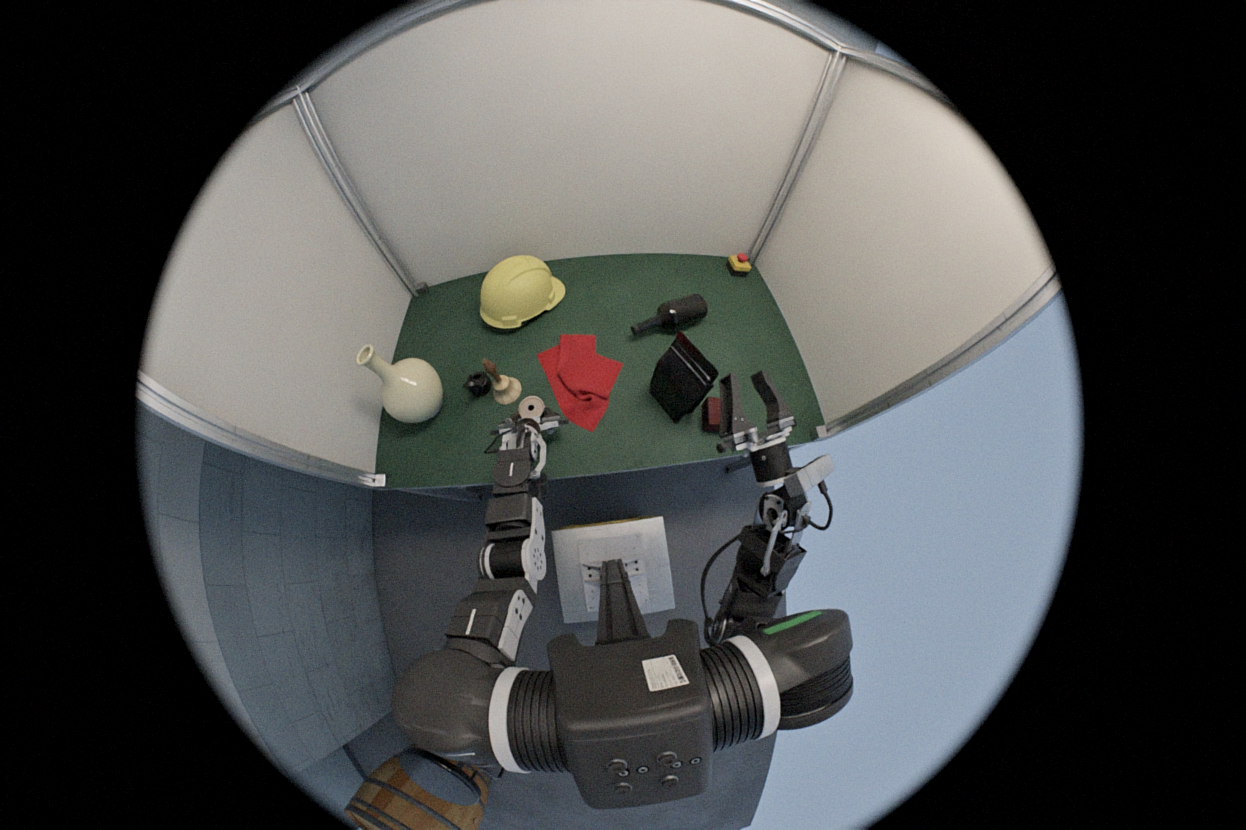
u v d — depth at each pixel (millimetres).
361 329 593
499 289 657
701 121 407
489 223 684
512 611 246
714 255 915
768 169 525
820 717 92
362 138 239
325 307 431
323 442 453
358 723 459
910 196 198
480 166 486
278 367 304
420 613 1109
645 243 858
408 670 139
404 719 93
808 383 751
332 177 275
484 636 197
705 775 77
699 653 171
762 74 214
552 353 760
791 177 507
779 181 559
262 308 227
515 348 767
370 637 913
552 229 759
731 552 1255
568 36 160
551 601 1179
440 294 847
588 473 662
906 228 257
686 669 144
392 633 1044
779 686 117
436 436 684
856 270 460
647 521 858
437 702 116
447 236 683
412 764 289
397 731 758
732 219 743
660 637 205
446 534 1258
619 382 736
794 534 292
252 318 205
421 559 1207
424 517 1279
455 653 169
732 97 314
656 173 588
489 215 655
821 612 167
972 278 143
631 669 156
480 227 689
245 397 215
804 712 102
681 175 591
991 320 129
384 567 1172
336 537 932
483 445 679
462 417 701
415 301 842
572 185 611
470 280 864
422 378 583
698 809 594
